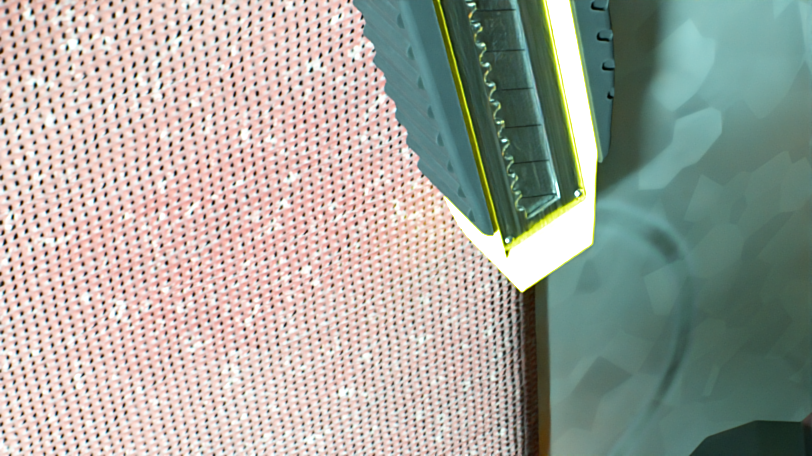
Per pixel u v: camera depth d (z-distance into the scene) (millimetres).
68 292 204
